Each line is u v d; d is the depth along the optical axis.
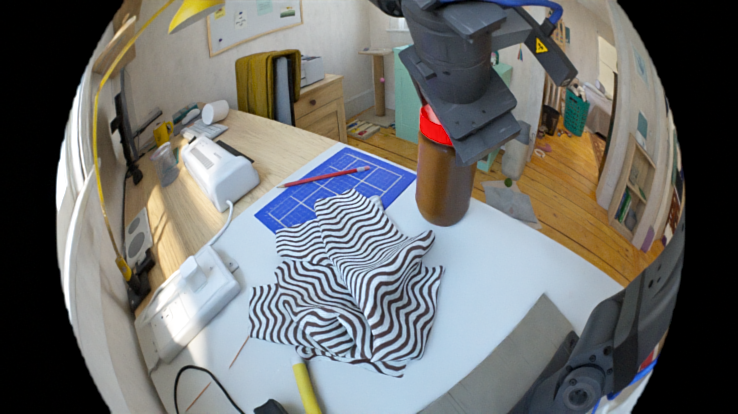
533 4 0.097
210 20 0.983
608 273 1.034
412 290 0.303
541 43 0.141
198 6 0.252
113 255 0.316
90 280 0.123
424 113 0.313
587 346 0.098
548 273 0.309
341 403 0.223
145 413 0.103
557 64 0.137
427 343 0.267
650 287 0.051
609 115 2.154
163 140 0.804
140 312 0.283
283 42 1.561
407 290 0.299
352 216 0.400
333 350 0.249
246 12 1.169
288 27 1.506
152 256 0.361
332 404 0.222
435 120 0.298
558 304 0.270
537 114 1.620
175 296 0.278
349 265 0.309
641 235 0.985
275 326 0.272
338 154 0.537
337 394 0.230
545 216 1.450
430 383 0.233
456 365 0.244
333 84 1.549
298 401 0.222
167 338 0.228
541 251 0.338
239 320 0.290
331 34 1.867
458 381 0.230
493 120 0.198
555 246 0.340
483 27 0.102
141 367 0.200
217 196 0.429
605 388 0.065
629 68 0.539
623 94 0.797
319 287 0.320
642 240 0.979
